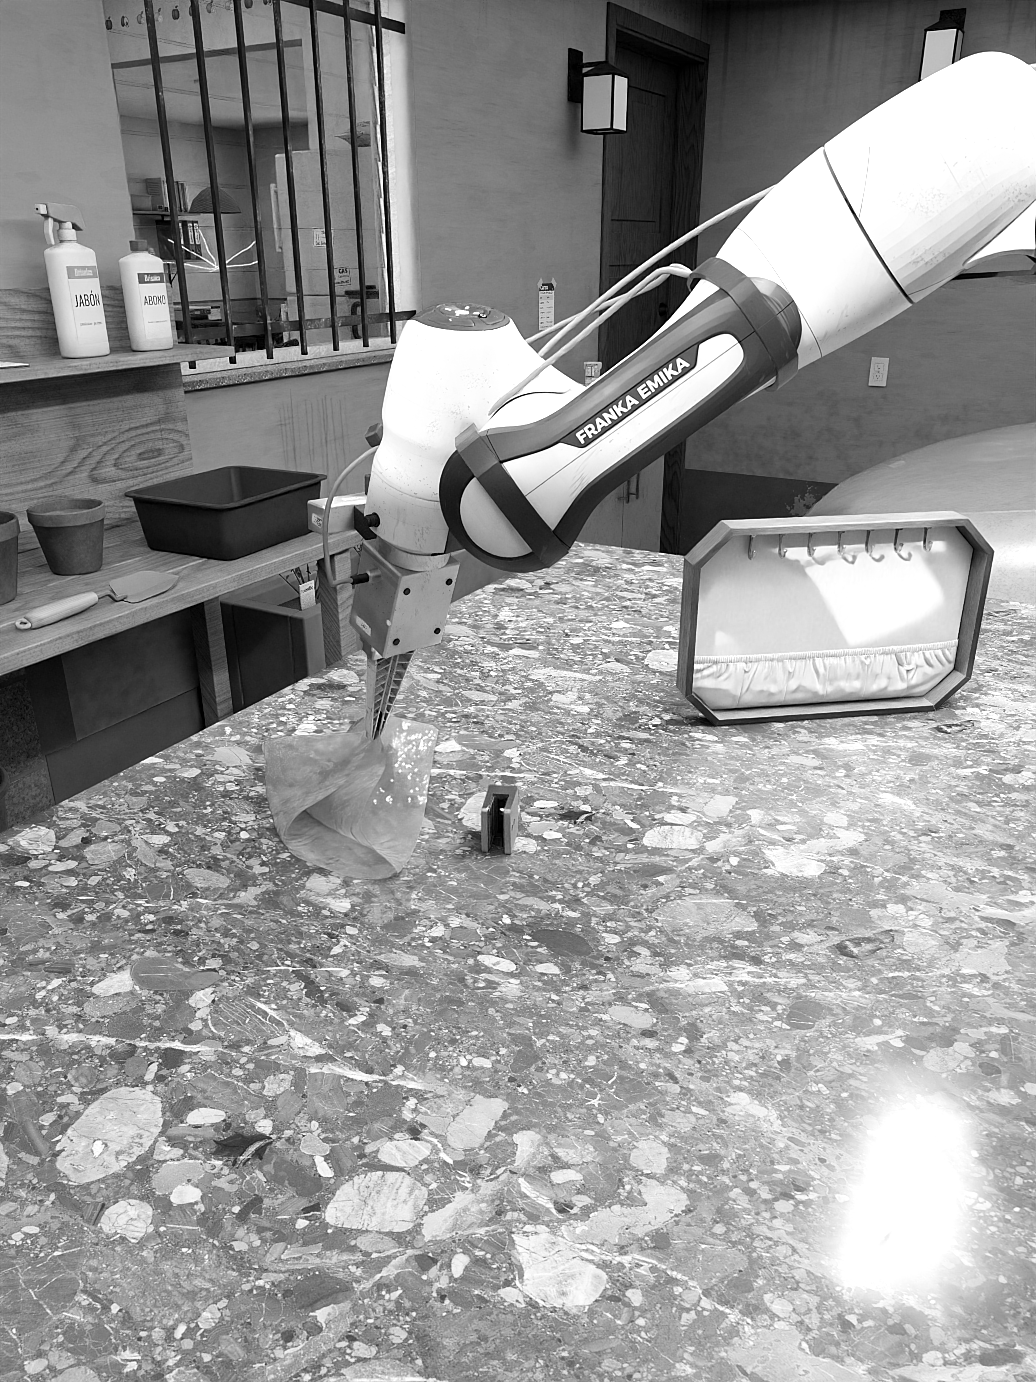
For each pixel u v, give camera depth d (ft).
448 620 4.893
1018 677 4.205
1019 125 1.826
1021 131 1.829
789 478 15.422
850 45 13.147
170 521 6.382
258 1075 2.198
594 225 12.275
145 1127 2.070
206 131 7.274
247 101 7.511
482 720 3.851
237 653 8.286
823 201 1.971
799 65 13.510
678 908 2.746
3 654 4.891
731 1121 2.075
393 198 9.416
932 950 2.576
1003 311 13.299
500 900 2.784
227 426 7.924
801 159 13.876
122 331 6.866
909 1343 1.653
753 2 13.529
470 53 9.603
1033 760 3.525
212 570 6.157
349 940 2.627
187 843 3.062
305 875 2.901
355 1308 1.713
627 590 5.306
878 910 2.732
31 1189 1.934
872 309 2.051
